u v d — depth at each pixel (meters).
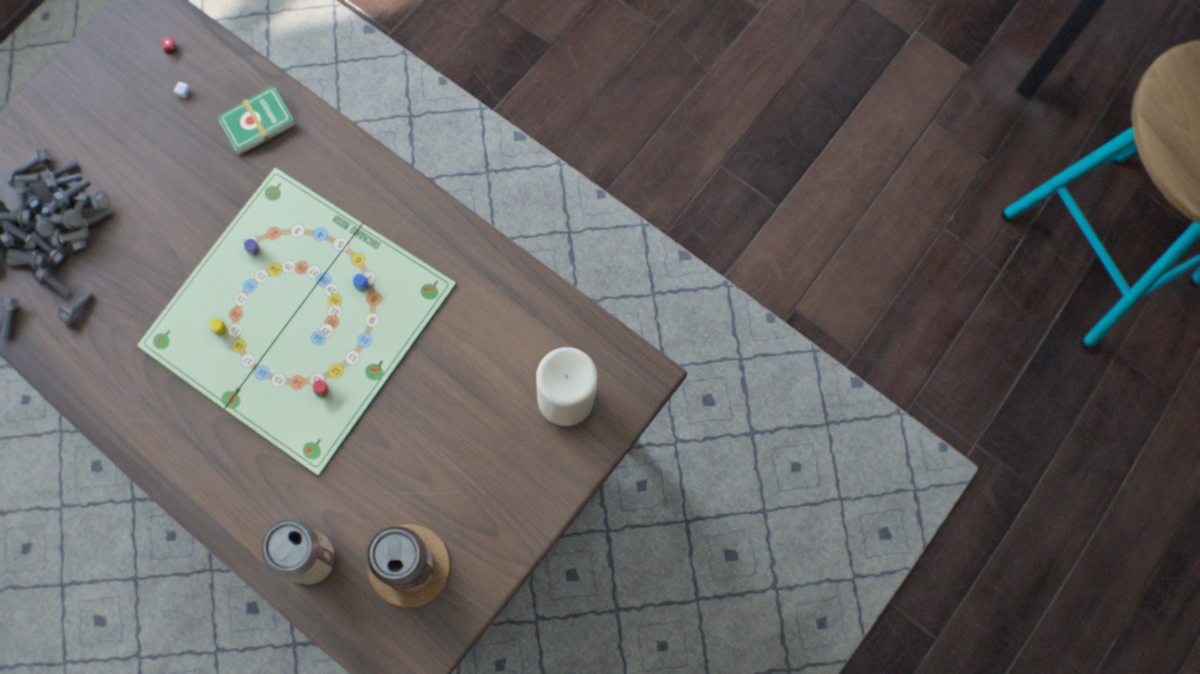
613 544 1.804
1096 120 2.058
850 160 2.019
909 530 1.816
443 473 1.401
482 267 1.482
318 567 1.287
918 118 2.048
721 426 1.864
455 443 1.412
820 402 1.879
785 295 1.940
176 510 1.380
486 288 1.473
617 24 2.095
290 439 1.406
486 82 2.053
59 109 1.545
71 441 1.836
